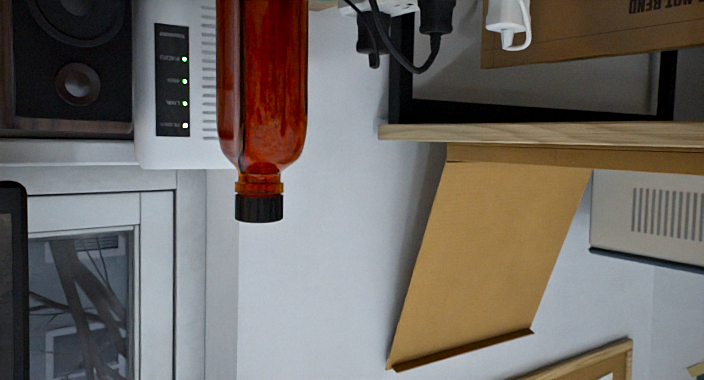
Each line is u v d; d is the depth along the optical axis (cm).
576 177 92.4
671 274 132.2
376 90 82.0
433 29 49.8
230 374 73.6
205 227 78.6
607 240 97.3
